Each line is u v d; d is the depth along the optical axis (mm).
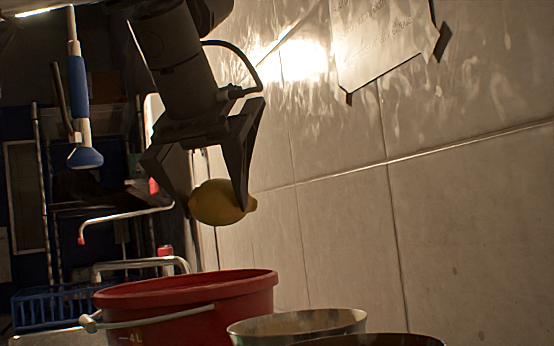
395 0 599
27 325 2072
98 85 3078
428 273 593
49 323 2036
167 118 673
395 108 623
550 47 414
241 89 655
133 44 3096
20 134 4380
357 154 719
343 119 747
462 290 541
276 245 1066
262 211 1130
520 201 458
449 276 559
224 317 749
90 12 4410
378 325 710
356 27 685
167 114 674
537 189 439
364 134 696
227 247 1446
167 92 645
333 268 825
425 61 562
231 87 692
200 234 1581
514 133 457
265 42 1014
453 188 539
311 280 912
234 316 755
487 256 502
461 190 528
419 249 605
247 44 1118
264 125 1065
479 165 501
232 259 1408
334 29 744
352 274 766
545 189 432
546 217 434
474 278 522
